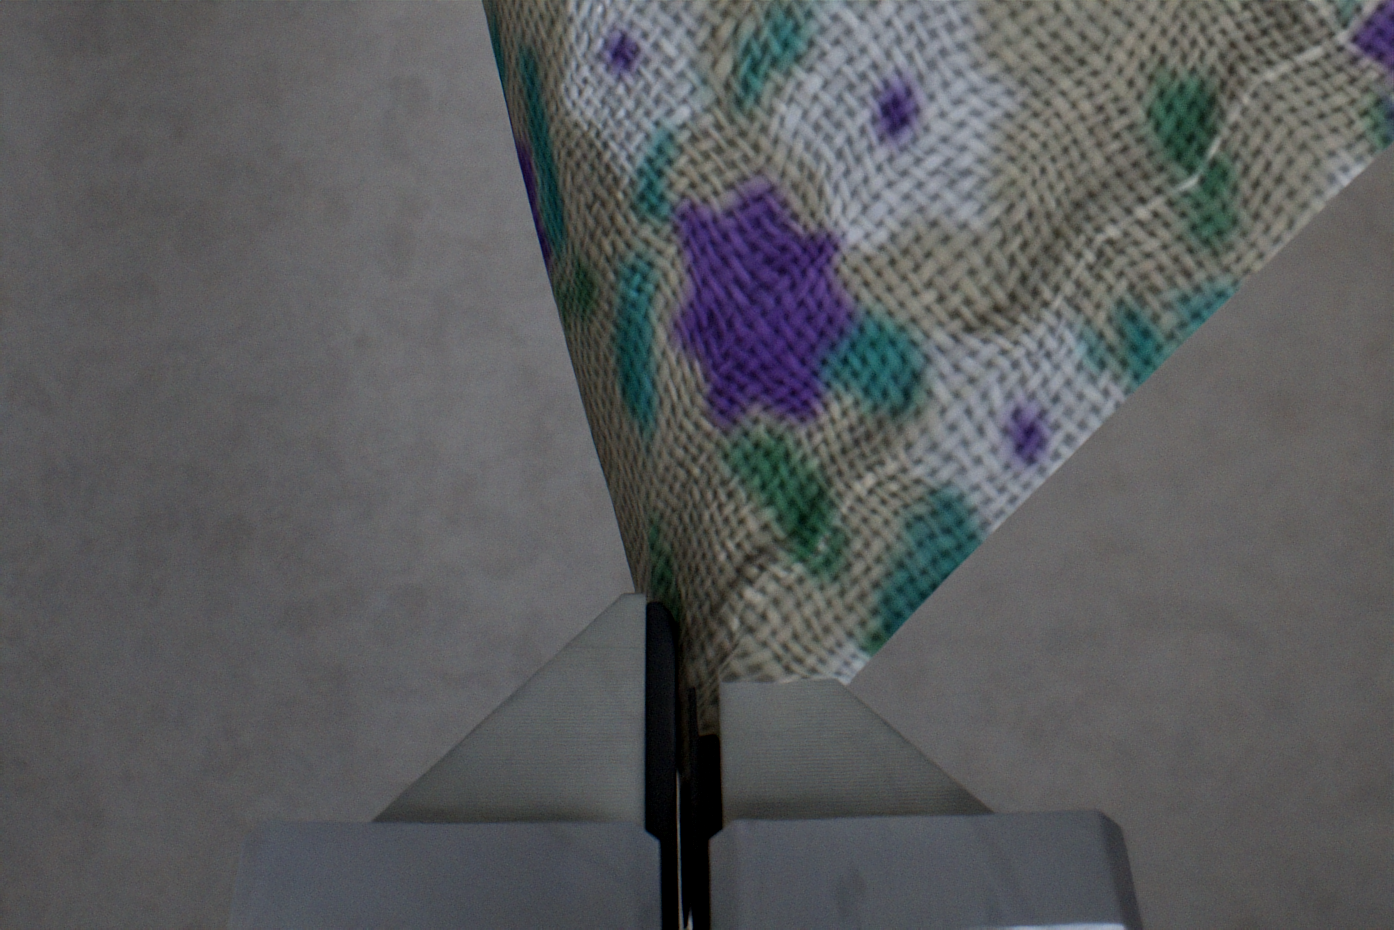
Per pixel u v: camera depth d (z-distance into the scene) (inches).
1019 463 6.10
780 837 5.23
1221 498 16.65
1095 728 16.52
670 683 6.14
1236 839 16.26
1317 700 16.33
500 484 17.42
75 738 17.61
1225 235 6.10
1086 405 6.10
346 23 18.17
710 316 6.23
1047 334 6.10
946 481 6.10
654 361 6.34
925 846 5.25
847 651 6.10
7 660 17.80
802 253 6.16
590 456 17.35
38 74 18.52
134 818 17.44
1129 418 16.83
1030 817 5.36
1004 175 6.10
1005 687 16.66
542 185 6.65
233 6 18.34
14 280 18.28
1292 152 6.10
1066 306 6.10
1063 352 6.10
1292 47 6.09
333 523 17.57
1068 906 5.13
